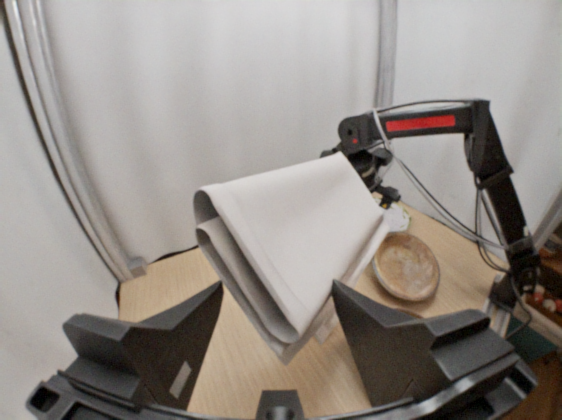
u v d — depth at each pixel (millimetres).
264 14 337
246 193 112
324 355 281
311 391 229
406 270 418
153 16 243
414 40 451
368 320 73
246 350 292
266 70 413
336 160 230
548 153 250
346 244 149
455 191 519
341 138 380
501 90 305
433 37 396
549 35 164
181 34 288
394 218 608
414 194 659
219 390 228
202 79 350
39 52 142
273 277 93
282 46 396
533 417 369
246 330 327
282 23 365
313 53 450
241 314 357
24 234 147
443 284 373
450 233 530
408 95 560
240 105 432
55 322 150
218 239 100
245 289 100
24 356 93
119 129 313
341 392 223
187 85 348
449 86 420
